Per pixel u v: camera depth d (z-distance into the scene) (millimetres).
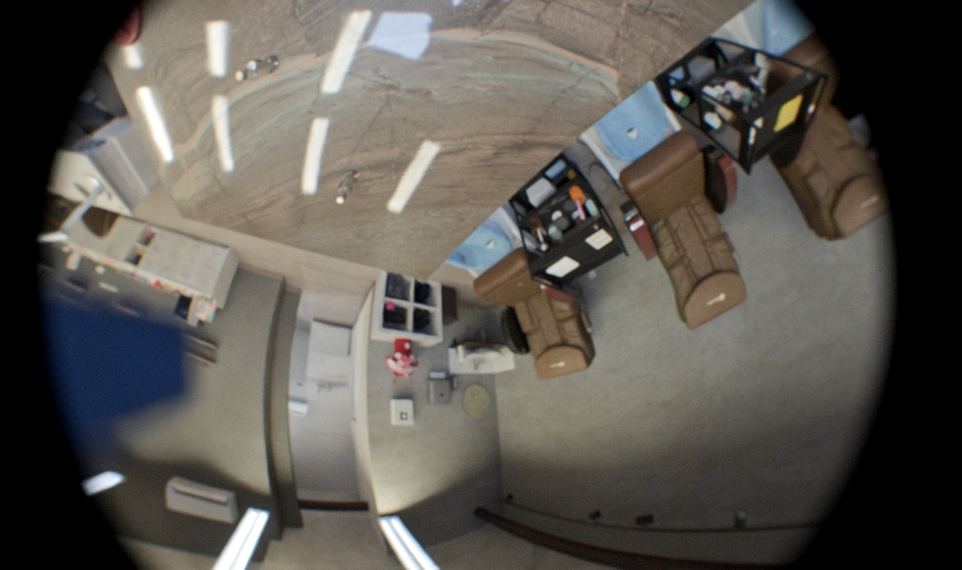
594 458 1516
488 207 599
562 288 1281
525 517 1745
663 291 1461
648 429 1184
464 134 392
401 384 2369
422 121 353
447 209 597
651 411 1239
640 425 1275
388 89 272
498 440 2721
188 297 969
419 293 2807
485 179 510
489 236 1793
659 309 1471
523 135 393
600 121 817
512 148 426
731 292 560
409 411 2155
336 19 107
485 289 1723
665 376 1244
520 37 185
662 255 991
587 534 997
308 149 339
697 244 779
